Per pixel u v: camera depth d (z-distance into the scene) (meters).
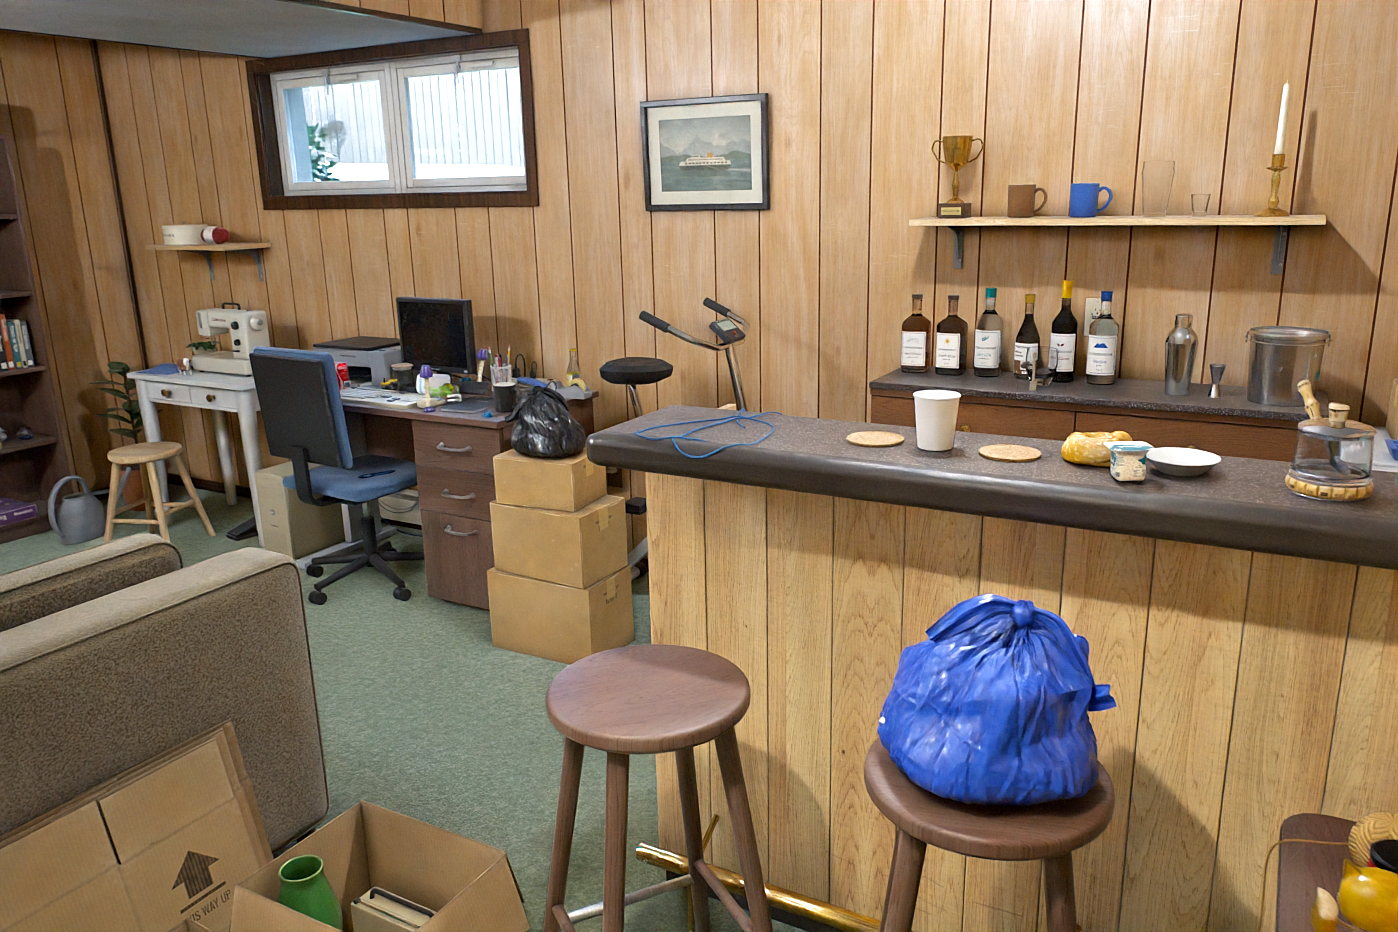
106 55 5.143
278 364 3.748
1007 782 1.278
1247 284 2.952
